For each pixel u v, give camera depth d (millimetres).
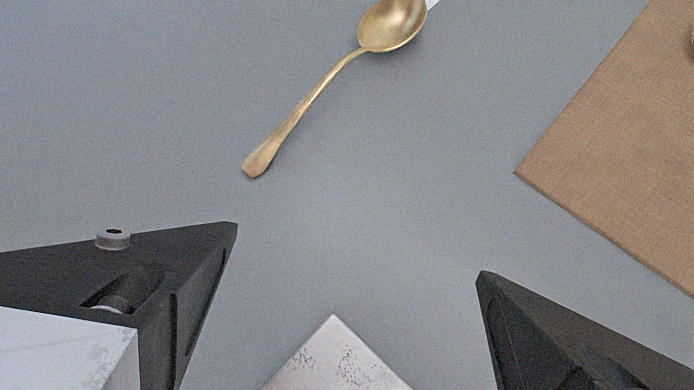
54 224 323
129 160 348
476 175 359
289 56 402
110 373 52
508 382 102
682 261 332
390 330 303
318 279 316
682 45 428
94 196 334
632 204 351
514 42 424
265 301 307
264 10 425
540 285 323
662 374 82
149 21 411
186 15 416
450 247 332
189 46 401
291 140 364
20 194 331
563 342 87
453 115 384
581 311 316
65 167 343
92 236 321
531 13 442
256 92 383
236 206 337
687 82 408
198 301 92
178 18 414
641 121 386
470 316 310
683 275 328
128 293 75
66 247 83
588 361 85
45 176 339
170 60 393
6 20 402
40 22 403
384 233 334
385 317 307
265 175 349
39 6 411
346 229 333
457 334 305
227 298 307
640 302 321
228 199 339
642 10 452
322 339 288
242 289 310
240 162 353
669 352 307
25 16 405
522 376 95
